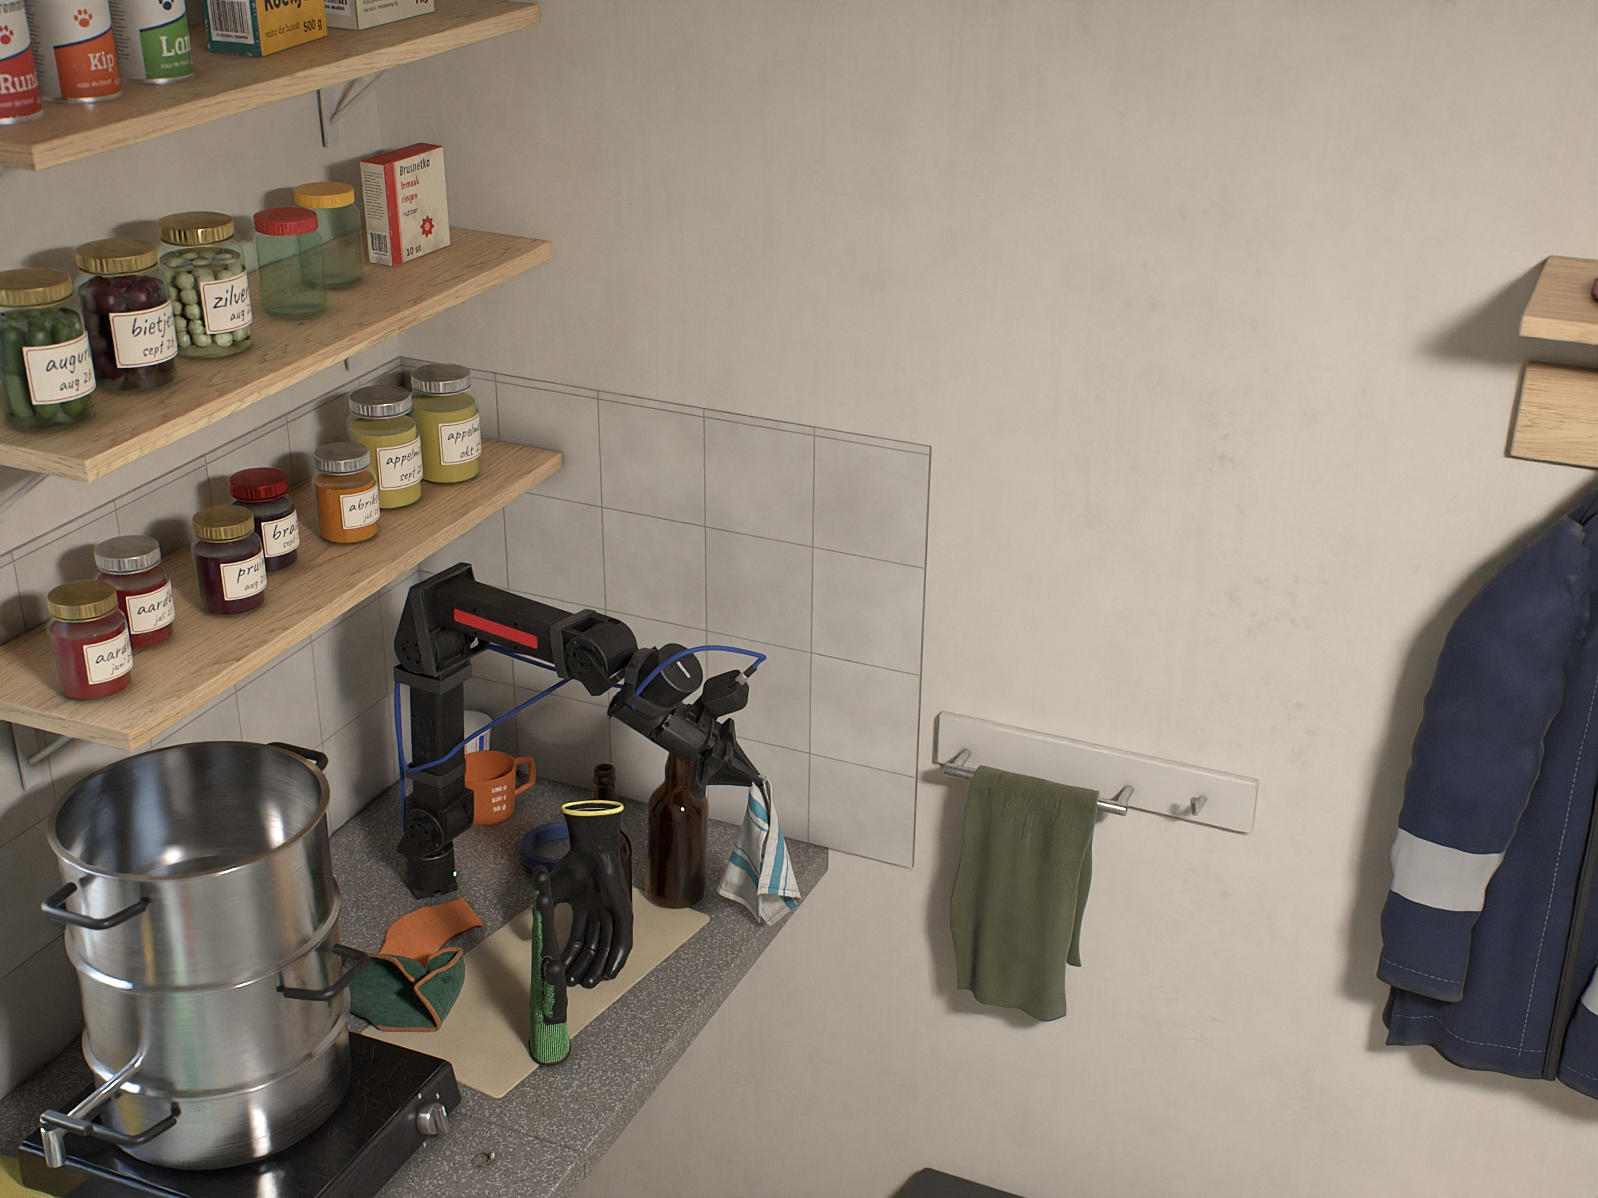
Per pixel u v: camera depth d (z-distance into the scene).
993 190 2.261
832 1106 2.919
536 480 2.580
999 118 2.225
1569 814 2.167
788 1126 2.970
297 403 2.506
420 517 2.431
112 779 2.078
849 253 2.363
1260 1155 2.648
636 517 2.630
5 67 1.756
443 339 2.648
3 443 1.866
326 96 2.427
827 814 2.701
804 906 2.790
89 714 1.988
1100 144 2.192
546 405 2.616
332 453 2.330
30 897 2.235
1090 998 2.657
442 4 2.362
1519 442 2.121
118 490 2.245
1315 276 2.157
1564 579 2.054
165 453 2.303
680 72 2.358
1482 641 2.105
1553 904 2.220
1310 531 2.273
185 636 2.140
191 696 2.030
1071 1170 2.787
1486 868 2.228
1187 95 2.134
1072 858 2.484
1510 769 2.161
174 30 1.928
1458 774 2.182
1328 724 2.360
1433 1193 2.564
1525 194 2.042
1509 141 2.029
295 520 2.284
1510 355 2.110
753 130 2.350
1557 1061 2.298
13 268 2.049
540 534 2.705
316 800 2.083
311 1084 2.076
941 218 2.299
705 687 2.312
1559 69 1.986
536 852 2.706
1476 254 2.083
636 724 2.306
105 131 1.781
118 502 2.238
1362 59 2.052
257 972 1.972
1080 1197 2.799
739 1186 3.060
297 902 1.986
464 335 2.632
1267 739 2.400
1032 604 2.453
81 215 2.119
